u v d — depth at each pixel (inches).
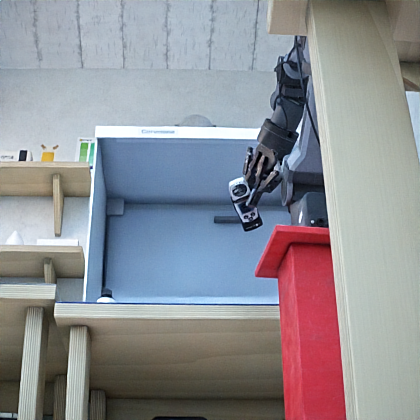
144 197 88.04
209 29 100.57
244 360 69.55
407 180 27.94
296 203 50.86
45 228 91.32
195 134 76.64
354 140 28.74
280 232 46.71
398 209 27.28
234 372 72.40
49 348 70.88
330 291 46.48
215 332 63.53
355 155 28.38
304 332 44.81
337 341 44.85
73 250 82.53
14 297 61.11
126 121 99.97
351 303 25.31
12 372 76.98
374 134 28.94
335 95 29.81
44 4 96.78
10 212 92.18
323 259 47.54
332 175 27.91
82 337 61.37
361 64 30.74
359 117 29.32
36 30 99.57
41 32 99.83
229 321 61.55
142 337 64.30
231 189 60.32
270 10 33.57
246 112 101.72
